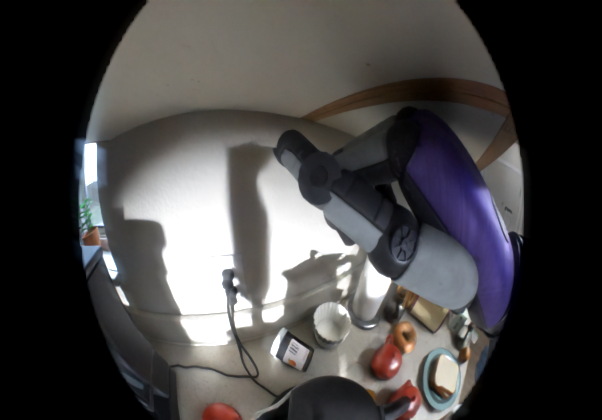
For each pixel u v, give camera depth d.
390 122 0.079
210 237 0.203
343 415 0.050
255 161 0.213
